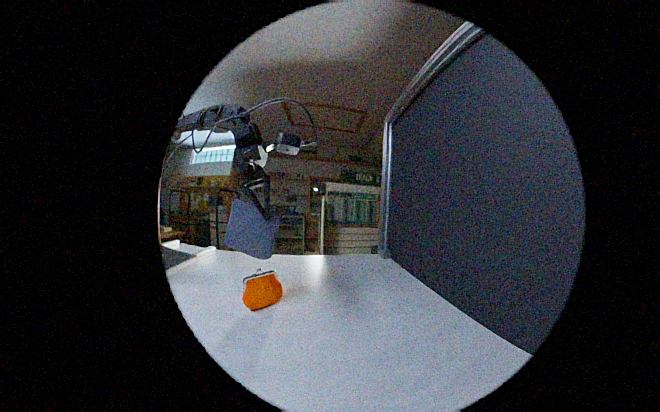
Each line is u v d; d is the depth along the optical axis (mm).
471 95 236
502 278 187
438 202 367
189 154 1968
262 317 202
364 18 548
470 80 226
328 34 697
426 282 390
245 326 163
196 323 99
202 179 2183
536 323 100
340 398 88
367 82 1368
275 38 580
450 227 323
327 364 140
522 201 166
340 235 1499
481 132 233
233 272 331
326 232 1453
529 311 122
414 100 470
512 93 143
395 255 597
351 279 420
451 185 323
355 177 1596
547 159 117
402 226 553
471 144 261
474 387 78
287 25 475
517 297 151
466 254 272
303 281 375
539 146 126
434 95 359
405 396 92
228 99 1168
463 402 60
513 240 178
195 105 859
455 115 294
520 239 166
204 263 313
